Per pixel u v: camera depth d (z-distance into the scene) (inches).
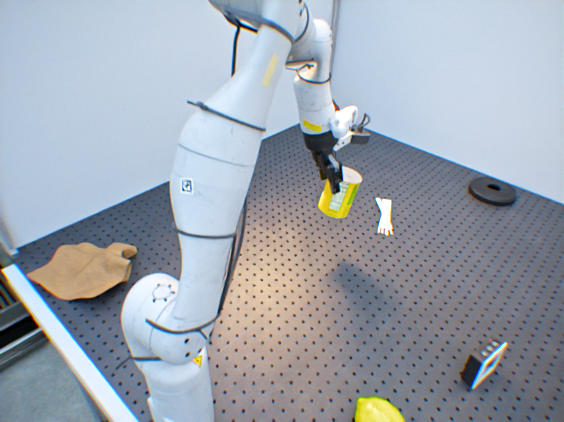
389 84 60.19
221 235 18.62
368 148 60.84
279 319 35.15
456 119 55.62
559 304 37.75
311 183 52.56
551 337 34.75
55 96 37.26
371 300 37.25
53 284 36.62
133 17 39.33
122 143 44.48
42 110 36.97
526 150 51.26
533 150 50.71
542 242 44.84
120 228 43.97
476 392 30.49
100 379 30.28
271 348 32.82
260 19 15.91
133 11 39.08
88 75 38.61
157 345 19.19
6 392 64.72
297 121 66.37
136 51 41.06
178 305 18.68
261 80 16.75
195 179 17.43
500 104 51.05
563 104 46.53
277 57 16.86
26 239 41.23
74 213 43.93
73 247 40.90
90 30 36.98
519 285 39.49
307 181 52.90
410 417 28.79
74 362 31.30
